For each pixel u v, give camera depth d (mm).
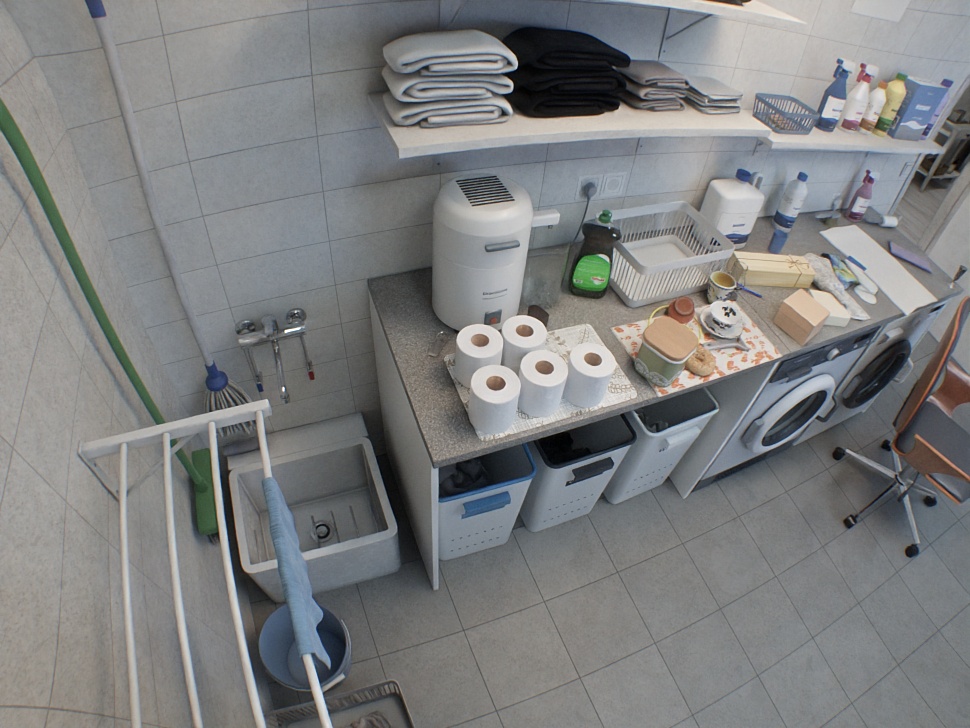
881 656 1668
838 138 1528
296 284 1438
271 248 1326
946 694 1573
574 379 1221
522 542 1974
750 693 1599
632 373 1359
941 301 1817
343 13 972
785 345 1484
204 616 1178
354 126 1178
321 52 1018
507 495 1584
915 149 1663
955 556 1964
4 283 610
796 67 1473
